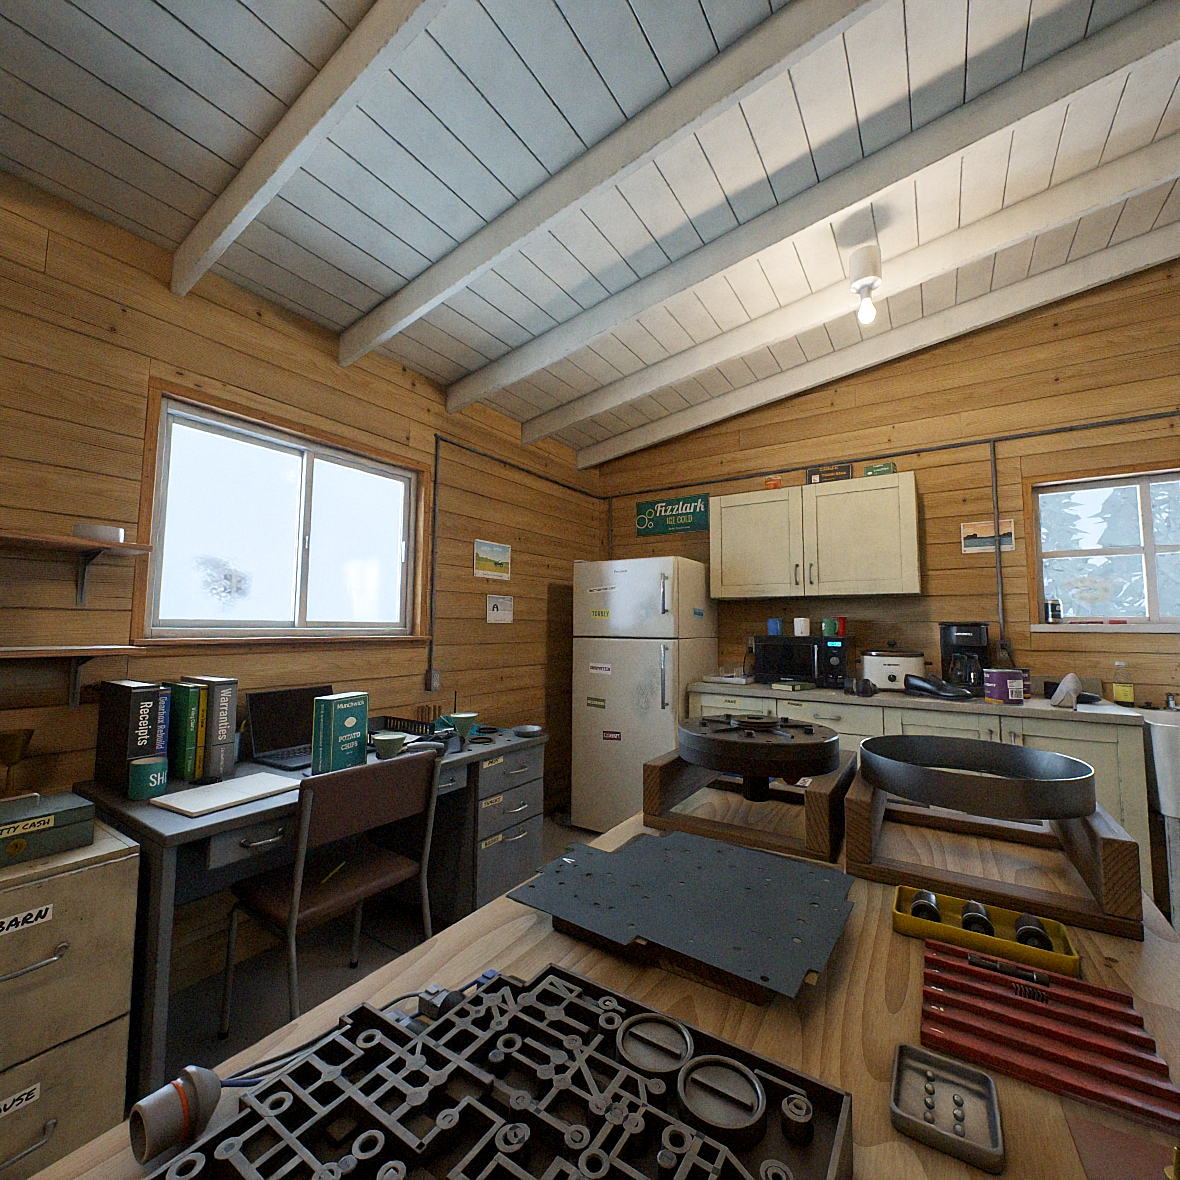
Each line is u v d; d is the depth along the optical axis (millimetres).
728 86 1380
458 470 2889
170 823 1251
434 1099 318
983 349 2804
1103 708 2118
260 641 1973
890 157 1714
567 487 3720
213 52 1275
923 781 675
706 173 1753
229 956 1562
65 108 1353
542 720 3414
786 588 2987
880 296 2269
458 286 1940
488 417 3099
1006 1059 381
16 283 1501
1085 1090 356
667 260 2117
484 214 1813
